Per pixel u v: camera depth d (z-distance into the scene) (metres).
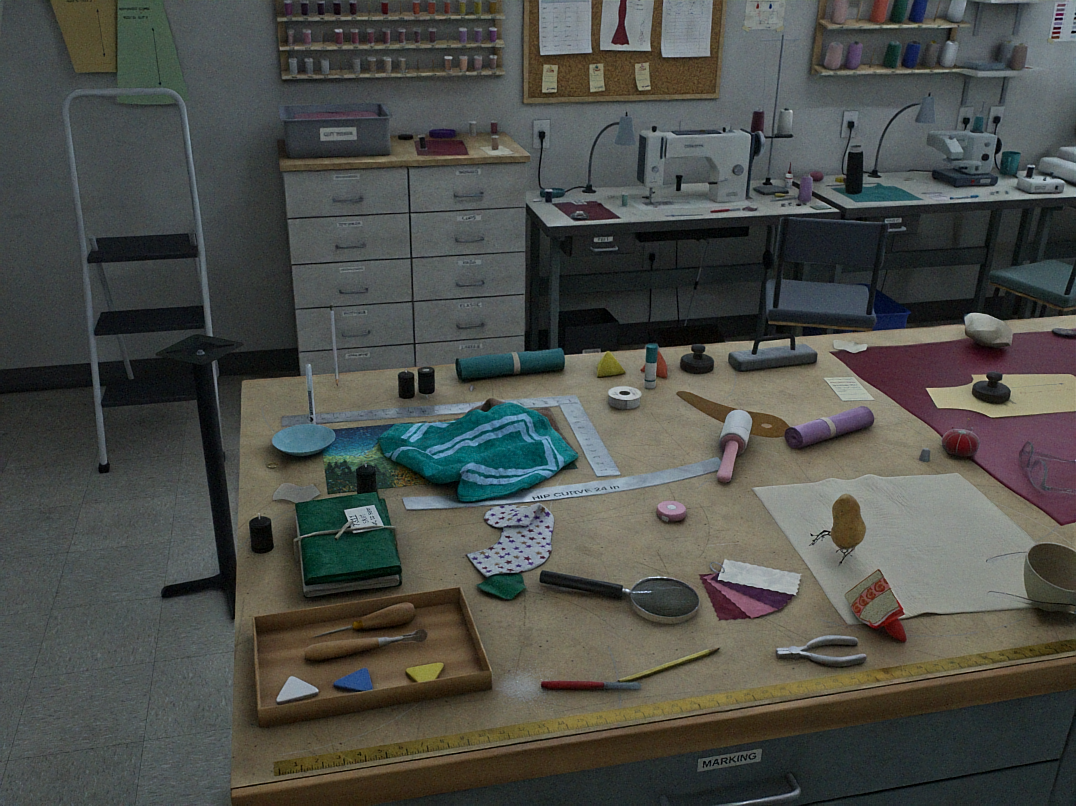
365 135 3.902
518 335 4.306
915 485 1.922
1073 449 2.060
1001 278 4.415
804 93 4.655
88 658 2.853
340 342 4.133
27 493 3.645
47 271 4.235
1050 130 5.013
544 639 1.506
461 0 4.108
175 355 2.811
